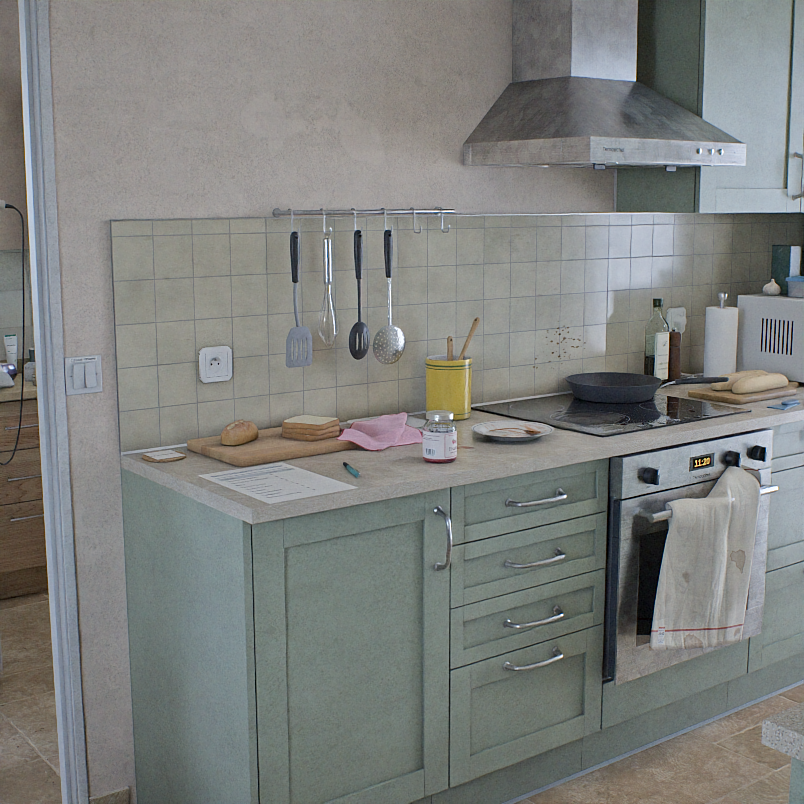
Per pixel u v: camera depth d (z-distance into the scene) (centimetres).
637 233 366.7
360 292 299.7
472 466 260.2
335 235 300.3
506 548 272.0
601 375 359.0
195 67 272.1
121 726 283.7
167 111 269.5
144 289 271.1
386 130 306.4
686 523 291.9
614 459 287.9
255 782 238.7
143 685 277.0
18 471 437.0
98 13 256.7
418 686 262.7
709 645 305.7
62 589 270.5
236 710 239.3
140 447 275.8
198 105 273.9
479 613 269.7
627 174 354.0
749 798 295.8
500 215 332.3
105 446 271.6
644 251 369.7
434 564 259.5
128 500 272.4
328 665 246.8
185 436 282.5
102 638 277.6
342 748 252.1
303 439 277.7
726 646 328.3
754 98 343.4
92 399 268.2
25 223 473.3
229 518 232.8
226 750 245.0
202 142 275.8
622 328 368.4
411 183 313.5
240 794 242.0
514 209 336.4
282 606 236.9
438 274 321.9
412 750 264.2
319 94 293.0
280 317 293.8
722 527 297.1
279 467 259.3
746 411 324.0
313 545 240.4
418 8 307.2
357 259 297.5
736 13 333.8
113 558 276.6
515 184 335.4
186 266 276.6
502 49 325.9
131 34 261.8
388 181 309.0
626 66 321.1
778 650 344.1
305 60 289.3
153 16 264.3
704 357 378.6
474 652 270.4
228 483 244.8
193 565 248.2
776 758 317.0
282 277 292.6
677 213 376.6
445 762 269.7
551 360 351.8
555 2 311.2
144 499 265.0
